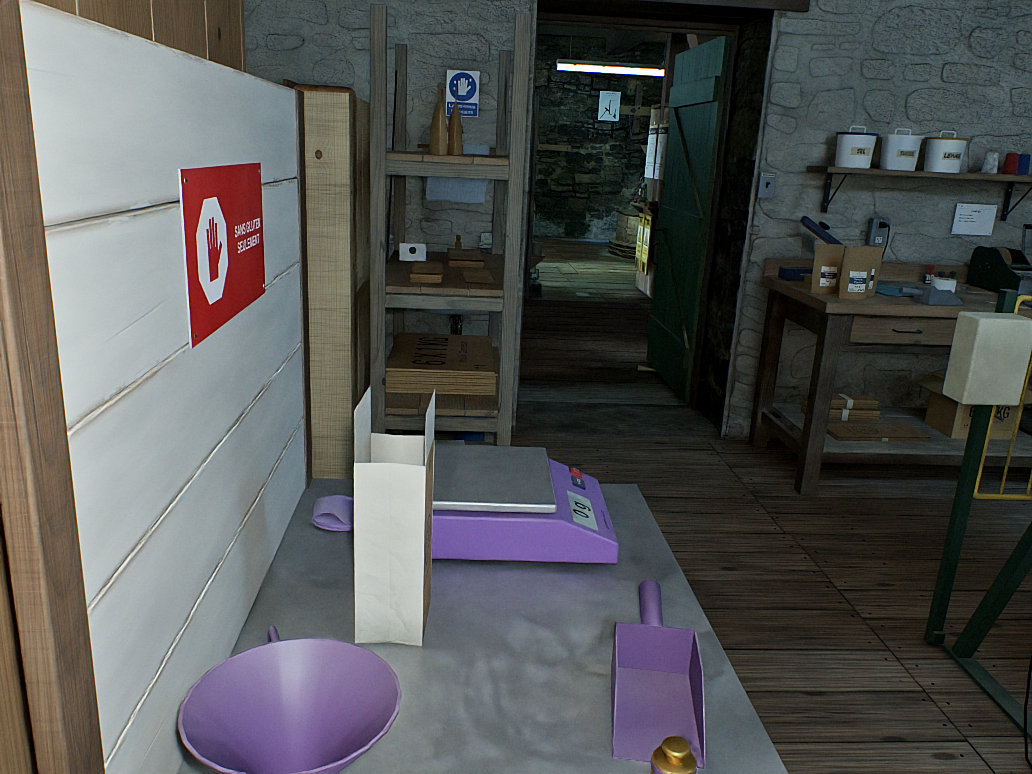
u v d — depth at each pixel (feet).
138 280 2.062
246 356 3.164
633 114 43.734
